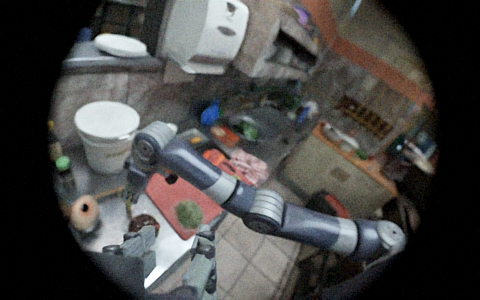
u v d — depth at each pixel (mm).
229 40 702
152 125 357
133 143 796
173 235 566
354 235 362
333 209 1685
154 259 169
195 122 1155
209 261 117
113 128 536
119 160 615
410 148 6656
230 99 1415
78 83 516
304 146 2151
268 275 1397
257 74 879
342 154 1923
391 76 2811
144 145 338
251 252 1512
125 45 618
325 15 1909
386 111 3010
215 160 893
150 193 634
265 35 734
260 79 1658
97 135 484
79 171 571
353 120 3367
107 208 530
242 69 839
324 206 1762
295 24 842
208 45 635
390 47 2681
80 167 584
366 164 1990
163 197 646
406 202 1687
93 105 570
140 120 855
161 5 586
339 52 3175
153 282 448
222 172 398
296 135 1727
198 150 955
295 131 1801
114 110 602
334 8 2134
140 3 3153
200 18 561
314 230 373
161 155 345
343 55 3153
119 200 571
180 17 605
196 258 111
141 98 779
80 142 649
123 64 582
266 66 900
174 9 610
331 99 3499
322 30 2172
